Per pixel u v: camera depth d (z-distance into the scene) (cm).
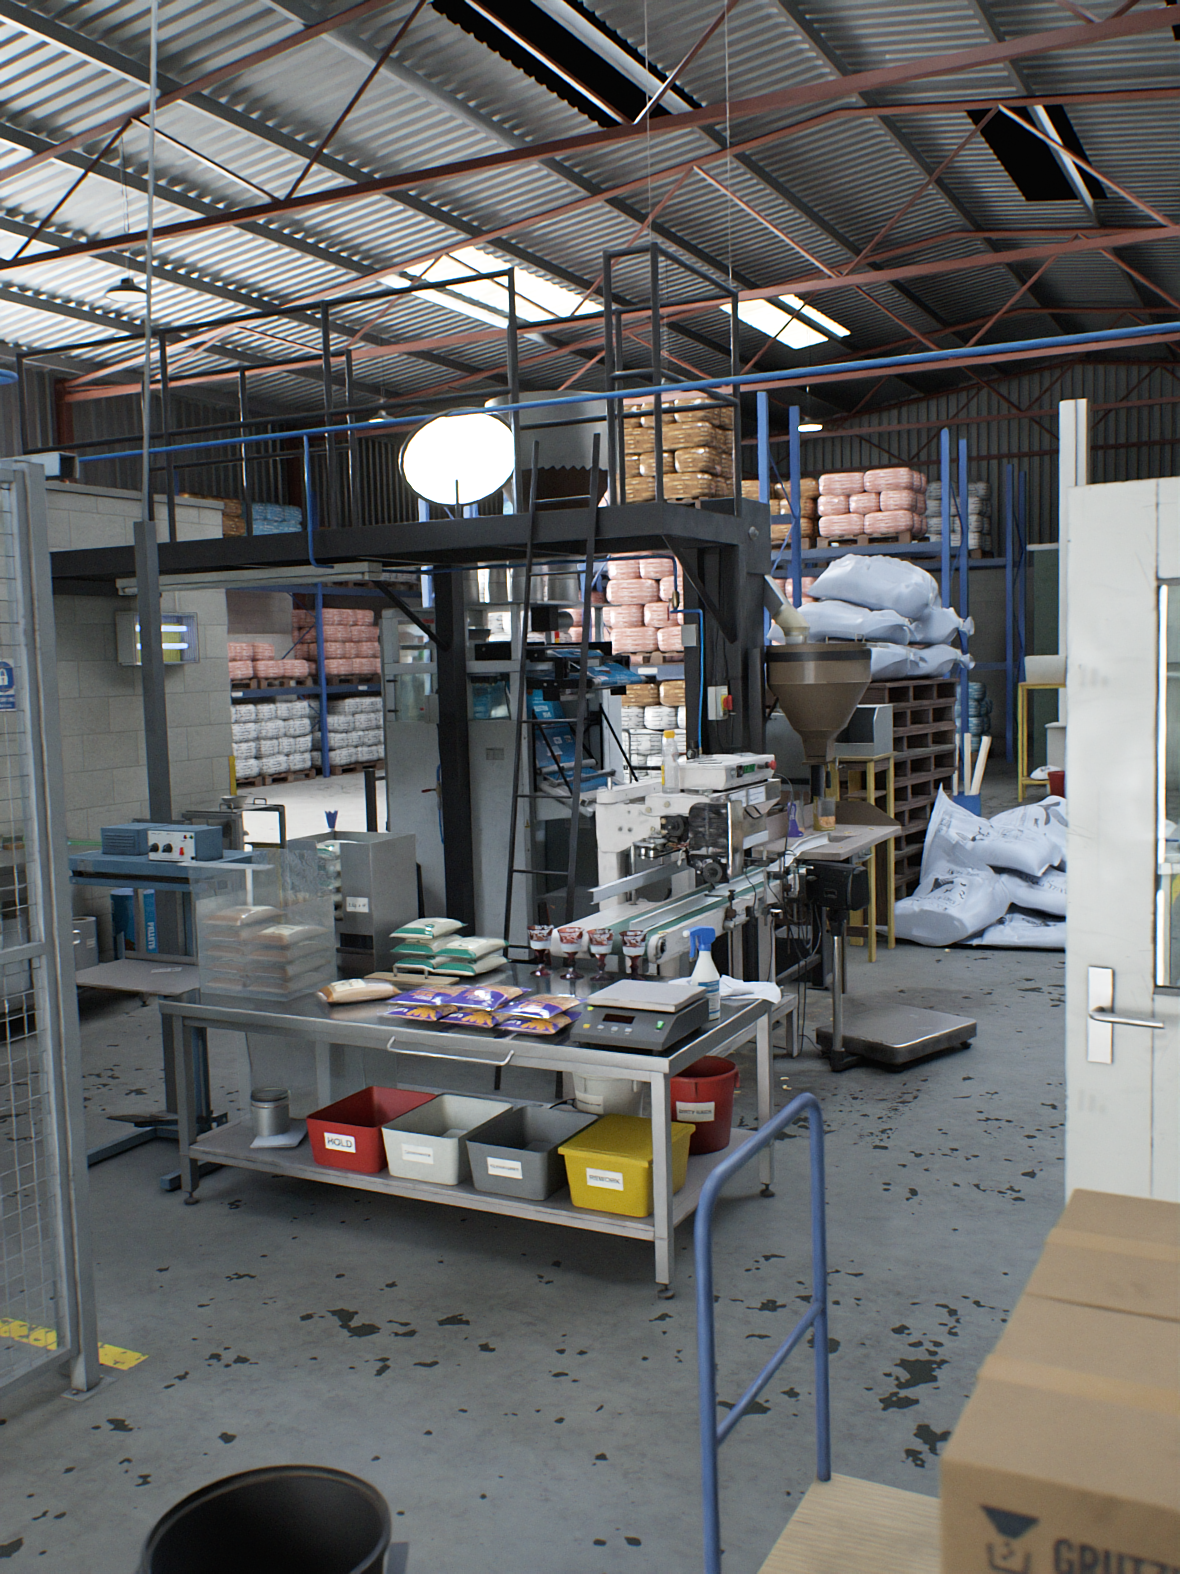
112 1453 318.5
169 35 1077.1
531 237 1609.0
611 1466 307.9
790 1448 312.9
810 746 665.1
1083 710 262.6
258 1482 221.2
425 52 1159.3
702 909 528.2
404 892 506.1
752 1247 419.4
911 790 925.7
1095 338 484.0
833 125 1423.6
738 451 646.1
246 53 1119.6
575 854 571.0
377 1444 319.2
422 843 762.0
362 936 723.0
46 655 330.2
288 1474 222.8
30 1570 277.8
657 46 1206.9
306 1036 436.6
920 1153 493.5
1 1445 323.1
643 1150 395.1
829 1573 240.5
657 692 1552.8
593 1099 454.6
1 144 1208.7
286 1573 222.2
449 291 1753.1
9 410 1783.6
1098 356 2590.4
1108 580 257.9
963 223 1774.7
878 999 712.6
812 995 724.7
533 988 461.2
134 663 789.8
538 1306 385.0
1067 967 268.7
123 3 1028.4
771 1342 361.3
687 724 664.7
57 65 1096.2
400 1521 290.3
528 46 982.3
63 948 336.2
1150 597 254.0
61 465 341.1
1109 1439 114.6
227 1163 455.5
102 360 1818.5
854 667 645.6
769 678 660.6
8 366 1785.3
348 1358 359.1
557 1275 404.0
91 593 769.2
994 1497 110.8
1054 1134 508.9
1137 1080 263.1
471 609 777.6
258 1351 364.1
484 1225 441.3
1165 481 250.8
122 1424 330.7
